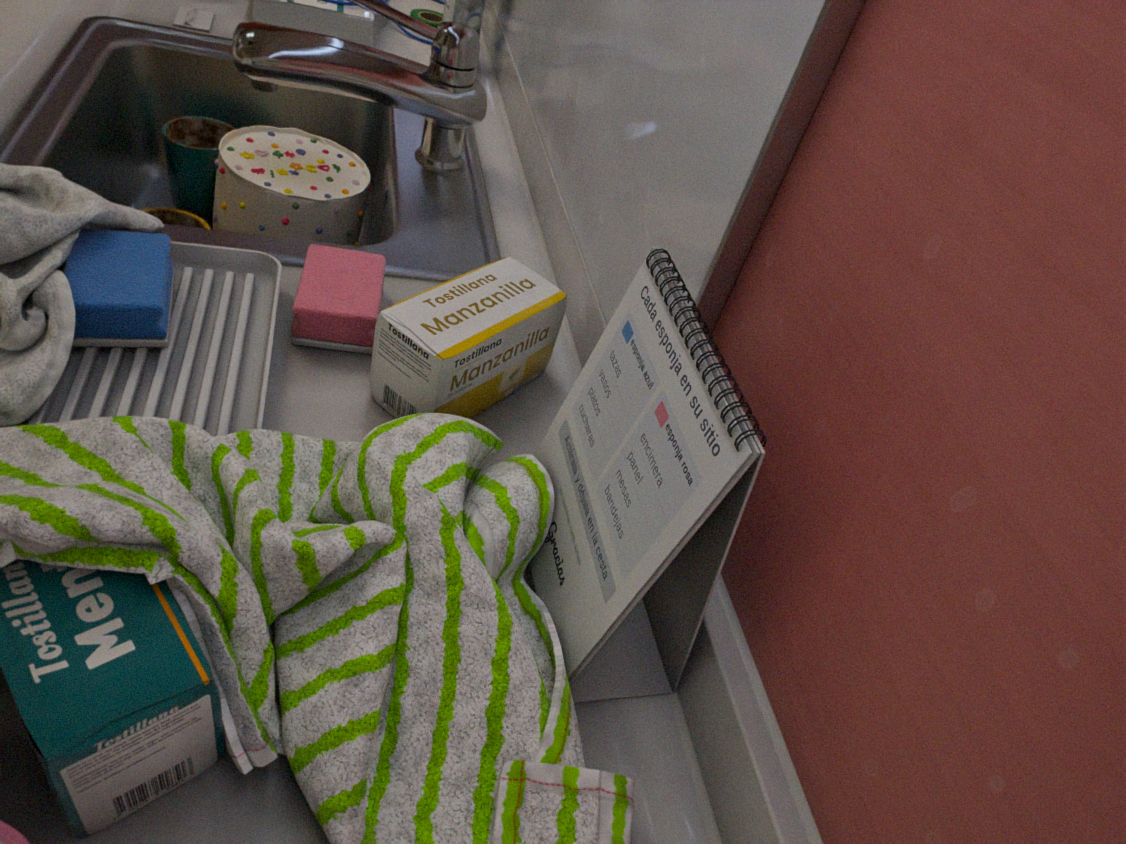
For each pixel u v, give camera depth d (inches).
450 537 15.64
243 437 18.19
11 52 31.36
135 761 12.45
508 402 23.78
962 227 11.36
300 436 19.14
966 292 11.23
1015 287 10.43
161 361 20.66
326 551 14.24
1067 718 9.41
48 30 33.52
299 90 37.88
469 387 21.57
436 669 15.02
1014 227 10.50
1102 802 8.95
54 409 19.10
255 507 14.46
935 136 11.97
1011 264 10.51
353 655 14.17
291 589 14.40
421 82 30.37
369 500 16.31
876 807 12.47
